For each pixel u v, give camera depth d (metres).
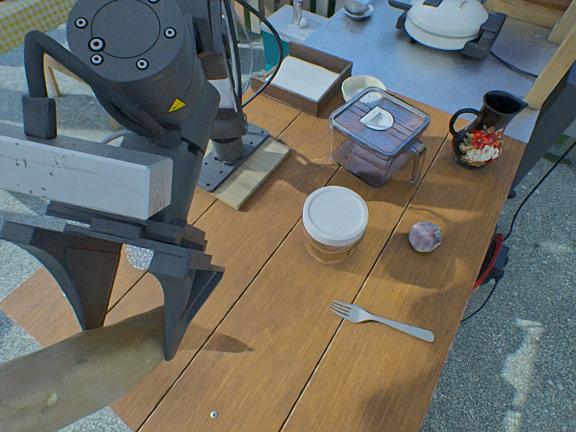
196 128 0.242
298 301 0.574
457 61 0.970
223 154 0.688
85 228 0.244
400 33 1.049
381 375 0.513
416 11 0.957
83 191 0.151
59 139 0.160
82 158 0.146
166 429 0.470
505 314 1.459
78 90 2.248
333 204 0.559
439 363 0.523
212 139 0.669
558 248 1.643
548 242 1.661
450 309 0.571
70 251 0.225
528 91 0.842
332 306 0.561
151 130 0.192
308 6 2.196
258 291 0.583
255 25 2.535
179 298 0.222
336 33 1.043
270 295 0.579
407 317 0.562
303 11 2.136
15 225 0.194
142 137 0.227
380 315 0.563
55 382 0.205
